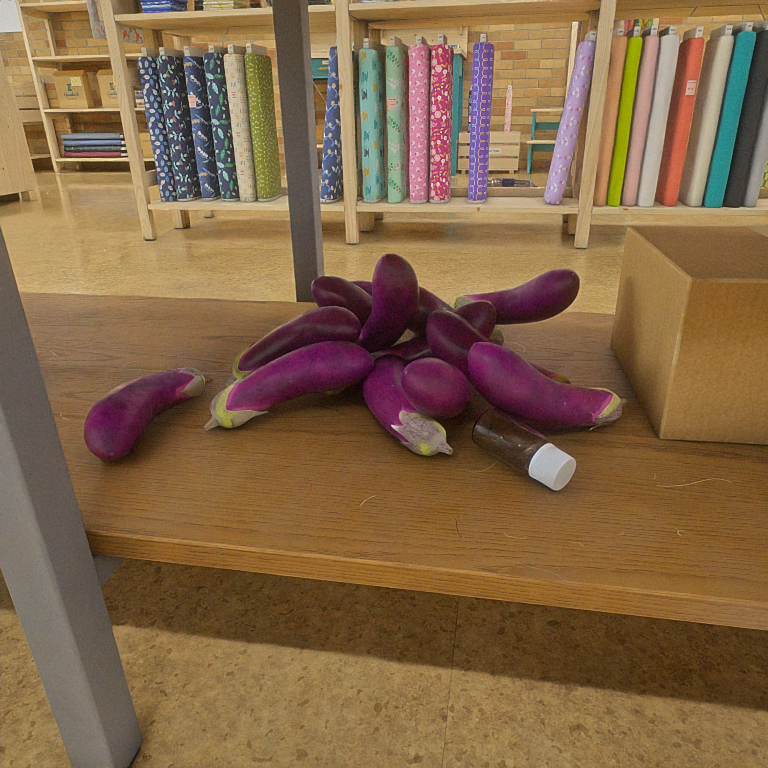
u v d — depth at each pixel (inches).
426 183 93.53
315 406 24.84
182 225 110.56
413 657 24.13
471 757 20.40
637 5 83.01
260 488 19.56
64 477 16.09
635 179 86.75
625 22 180.63
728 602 14.89
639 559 16.23
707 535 17.07
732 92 80.07
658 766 20.02
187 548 17.30
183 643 24.96
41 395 15.10
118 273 81.77
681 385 20.91
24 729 21.61
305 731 21.35
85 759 19.12
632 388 25.87
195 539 17.30
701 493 18.89
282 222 115.76
